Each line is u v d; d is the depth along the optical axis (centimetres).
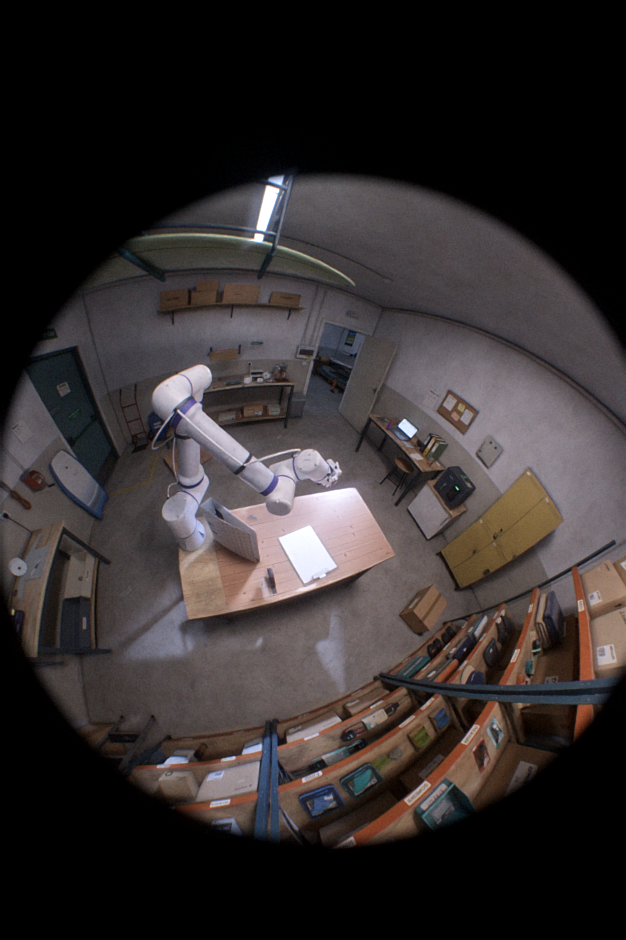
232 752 42.8
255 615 141.2
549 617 43.8
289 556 101.7
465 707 47.2
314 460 71.1
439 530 225.5
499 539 141.9
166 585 124.3
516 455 131.2
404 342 210.2
